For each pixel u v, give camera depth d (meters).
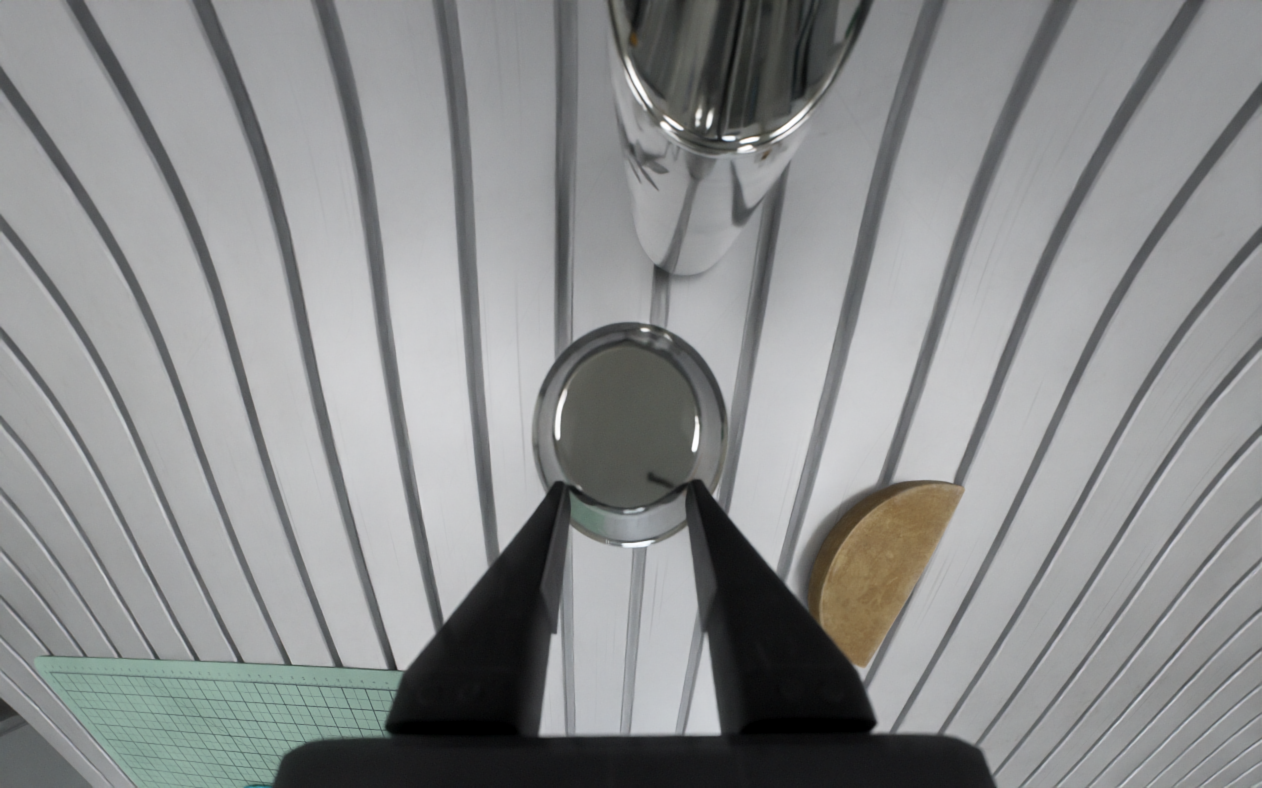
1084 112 0.131
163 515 0.241
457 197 0.153
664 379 0.080
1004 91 0.128
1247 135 0.136
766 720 0.066
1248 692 0.320
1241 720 0.339
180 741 0.382
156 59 0.128
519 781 0.052
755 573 0.088
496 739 0.057
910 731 0.358
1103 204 0.144
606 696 0.340
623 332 0.108
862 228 0.163
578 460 0.091
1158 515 0.227
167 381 0.191
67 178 0.146
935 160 0.139
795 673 0.070
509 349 0.195
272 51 0.125
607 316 0.186
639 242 0.165
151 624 0.296
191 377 0.191
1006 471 0.222
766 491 0.239
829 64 0.071
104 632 0.303
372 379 0.201
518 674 0.073
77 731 0.380
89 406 0.195
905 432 0.216
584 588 0.281
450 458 0.229
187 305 0.170
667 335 0.109
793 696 0.067
